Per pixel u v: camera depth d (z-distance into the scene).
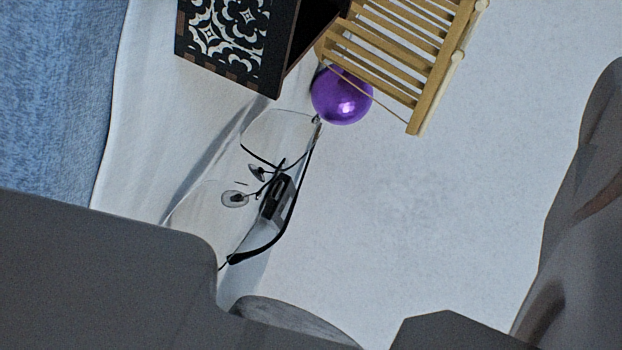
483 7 0.301
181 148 0.276
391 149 0.712
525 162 0.672
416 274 0.761
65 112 0.183
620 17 0.595
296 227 0.788
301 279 0.815
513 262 0.718
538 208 0.686
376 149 0.718
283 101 0.405
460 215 0.716
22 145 0.182
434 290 0.762
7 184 0.188
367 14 0.343
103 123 0.205
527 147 0.665
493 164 0.683
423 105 0.354
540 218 0.690
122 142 0.217
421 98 0.352
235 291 0.541
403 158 0.712
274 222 0.490
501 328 0.754
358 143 0.721
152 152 0.247
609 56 0.610
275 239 0.444
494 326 0.756
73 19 0.168
